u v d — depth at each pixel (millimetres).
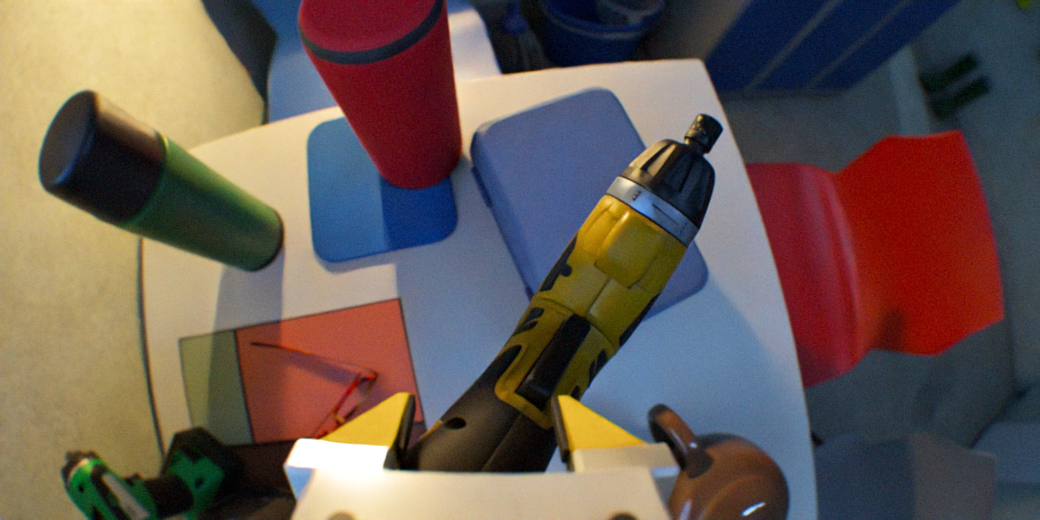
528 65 1202
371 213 415
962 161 463
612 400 399
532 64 1207
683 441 298
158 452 347
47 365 215
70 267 273
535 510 69
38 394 192
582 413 118
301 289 395
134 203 196
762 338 424
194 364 366
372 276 405
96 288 311
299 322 387
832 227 755
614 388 402
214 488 294
